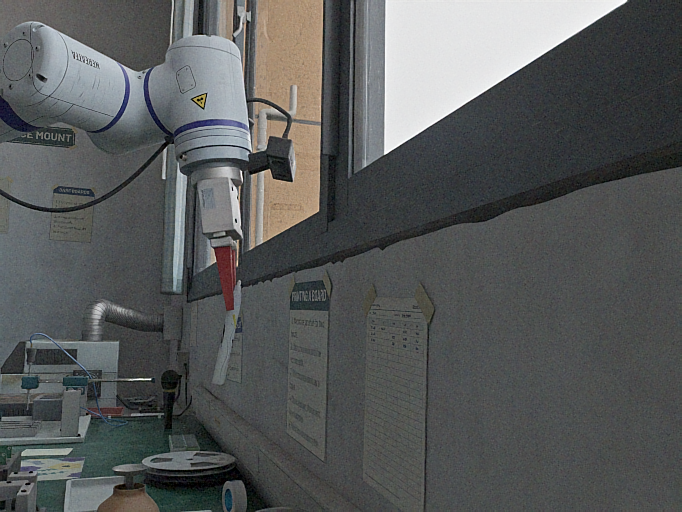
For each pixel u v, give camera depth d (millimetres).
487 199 497
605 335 366
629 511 342
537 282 429
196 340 2321
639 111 352
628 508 343
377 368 681
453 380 529
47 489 1158
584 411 379
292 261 1064
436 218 577
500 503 457
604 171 373
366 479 696
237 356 1493
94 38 3632
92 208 3537
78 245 3498
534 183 440
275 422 1113
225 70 835
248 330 1389
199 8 2876
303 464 936
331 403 828
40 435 1623
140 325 2818
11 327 3353
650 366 334
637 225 347
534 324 429
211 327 1959
